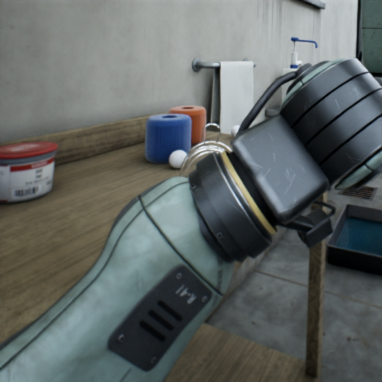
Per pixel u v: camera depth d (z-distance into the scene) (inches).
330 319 58.31
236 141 7.58
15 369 5.12
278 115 8.46
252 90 62.16
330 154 7.69
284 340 53.67
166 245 6.45
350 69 8.34
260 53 71.03
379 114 7.78
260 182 7.21
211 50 55.60
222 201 6.88
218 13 57.06
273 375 39.58
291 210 7.10
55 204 24.12
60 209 23.40
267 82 74.36
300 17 90.96
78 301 5.80
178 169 32.19
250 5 66.67
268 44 74.26
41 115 31.88
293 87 8.53
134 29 41.37
